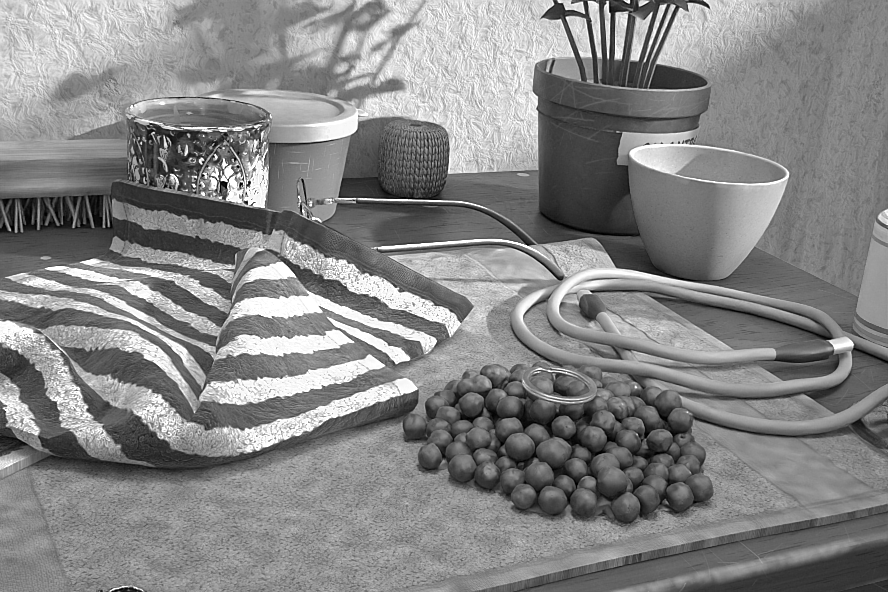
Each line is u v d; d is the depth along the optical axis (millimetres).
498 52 956
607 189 822
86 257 714
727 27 1042
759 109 1089
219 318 597
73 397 489
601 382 568
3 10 790
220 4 849
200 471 479
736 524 472
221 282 632
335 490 473
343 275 641
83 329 532
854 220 1190
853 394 612
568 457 490
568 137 820
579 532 457
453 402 542
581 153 818
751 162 791
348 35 897
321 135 770
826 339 682
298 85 894
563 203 842
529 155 1002
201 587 406
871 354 663
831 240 1186
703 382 578
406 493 475
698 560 453
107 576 407
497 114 975
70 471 471
